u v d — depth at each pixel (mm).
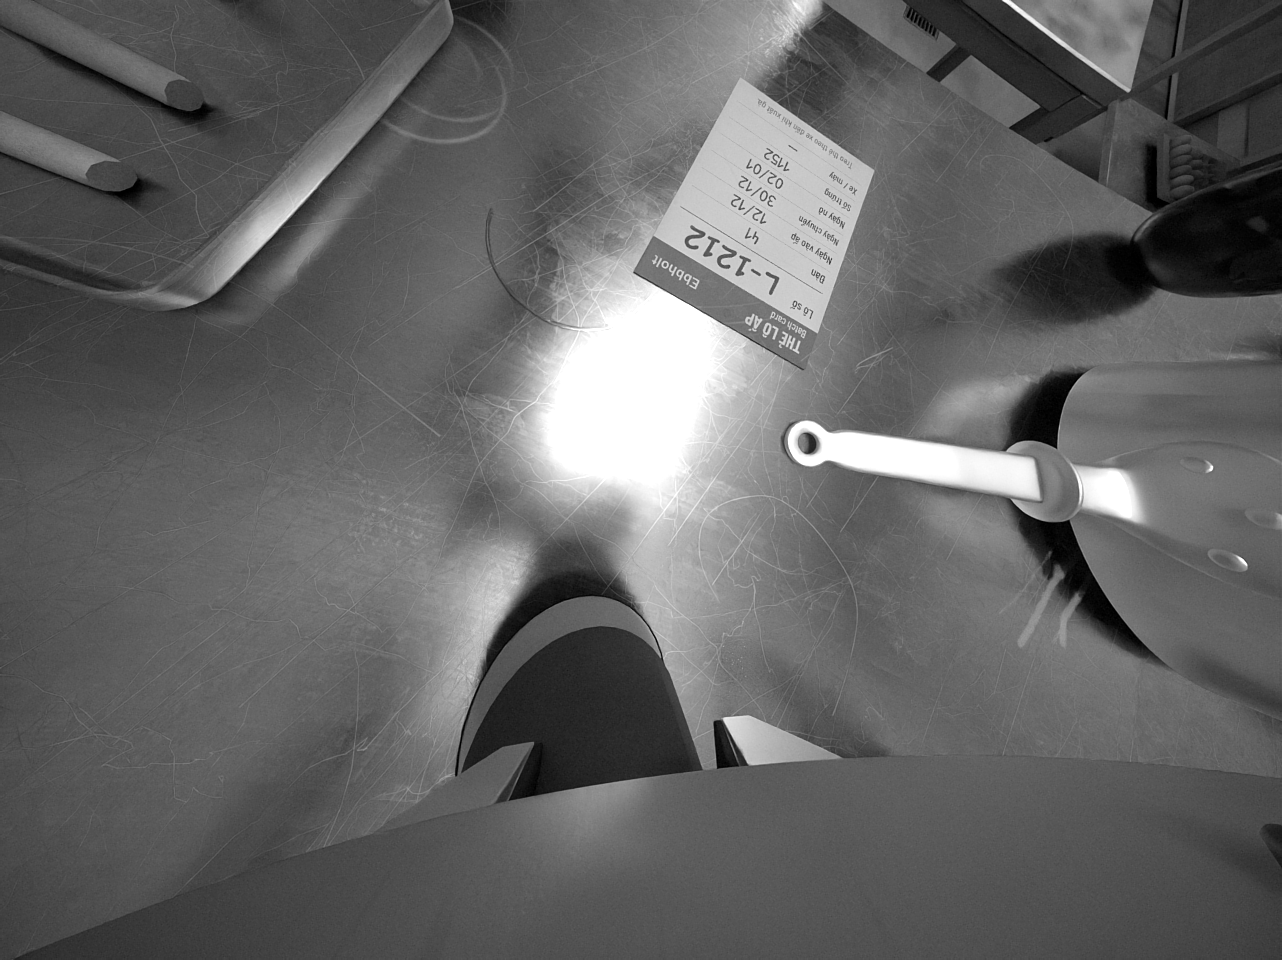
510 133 191
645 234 200
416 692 137
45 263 134
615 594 160
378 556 142
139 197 144
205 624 128
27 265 127
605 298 186
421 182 174
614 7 226
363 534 142
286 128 161
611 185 201
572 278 184
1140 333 296
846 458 193
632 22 228
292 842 125
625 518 167
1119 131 1651
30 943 115
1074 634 220
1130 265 311
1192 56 1550
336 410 147
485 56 196
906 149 272
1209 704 233
